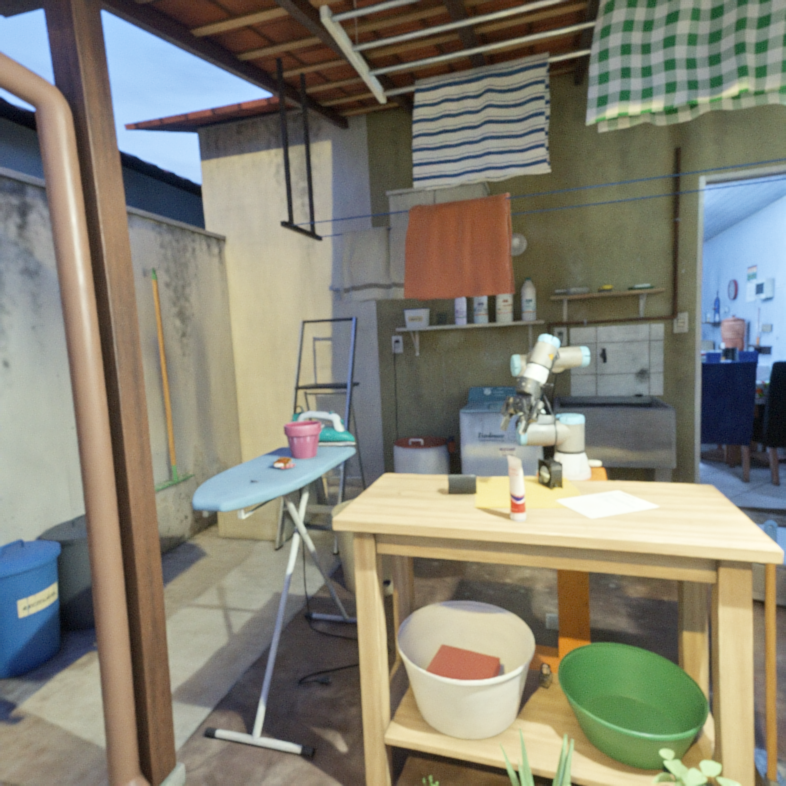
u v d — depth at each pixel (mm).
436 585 2661
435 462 3213
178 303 3437
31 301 2484
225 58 2207
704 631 1455
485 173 1620
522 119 1588
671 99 1221
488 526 1248
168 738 1511
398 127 3456
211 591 2727
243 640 2263
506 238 1954
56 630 2251
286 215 3761
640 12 1219
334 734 1705
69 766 1654
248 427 4053
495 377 3451
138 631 1418
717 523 1212
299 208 3725
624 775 1277
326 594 2625
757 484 4102
